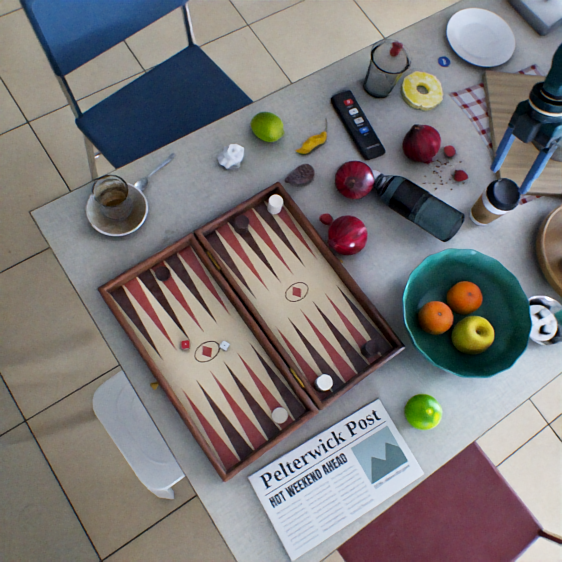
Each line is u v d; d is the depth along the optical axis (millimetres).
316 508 884
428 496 1170
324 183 1075
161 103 1385
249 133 1089
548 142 862
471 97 1180
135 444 1177
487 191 1000
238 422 909
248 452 896
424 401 912
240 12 2100
